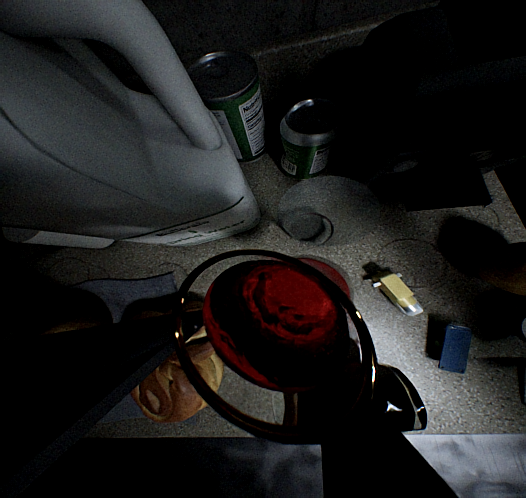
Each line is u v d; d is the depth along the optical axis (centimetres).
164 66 7.8
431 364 18.9
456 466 22.2
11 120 5.0
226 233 21.6
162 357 6.1
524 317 16.5
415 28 11.9
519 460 21.5
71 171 6.1
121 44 6.8
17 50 6.0
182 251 25.0
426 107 12.9
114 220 10.6
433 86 11.9
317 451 24.2
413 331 19.7
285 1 16.6
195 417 20.5
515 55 10.9
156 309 23.8
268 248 23.5
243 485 24.6
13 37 6.1
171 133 13.1
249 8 16.8
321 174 24.5
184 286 5.9
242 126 19.0
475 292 19.6
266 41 19.5
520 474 21.3
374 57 15.0
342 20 18.4
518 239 20.0
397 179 18.4
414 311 18.2
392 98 13.5
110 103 10.0
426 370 18.9
